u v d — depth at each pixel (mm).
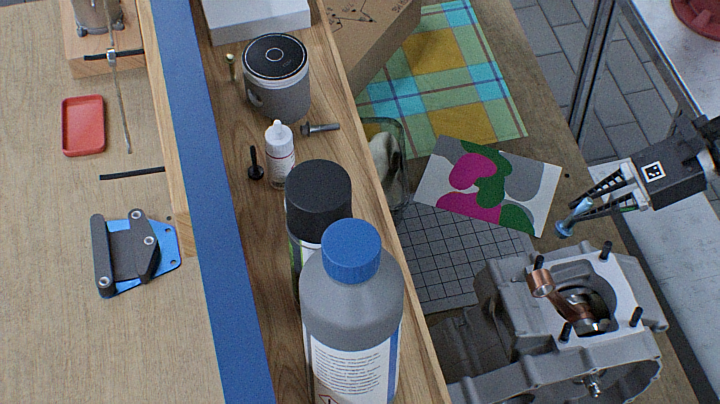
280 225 1103
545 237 1659
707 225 2412
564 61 3054
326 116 1189
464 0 1969
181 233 1042
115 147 1743
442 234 1659
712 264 2351
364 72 1808
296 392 991
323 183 897
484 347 1348
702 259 2358
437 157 1752
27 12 1928
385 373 900
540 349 1273
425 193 1705
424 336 1016
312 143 1167
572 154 1756
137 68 1846
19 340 1533
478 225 1669
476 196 1701
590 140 2883
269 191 1128
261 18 1239
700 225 2412
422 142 1770
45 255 1619
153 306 1566
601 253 1323
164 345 1528
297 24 1261
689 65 1902
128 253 1612
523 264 1340
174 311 1561
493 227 1667
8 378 1498
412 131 1784
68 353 1521
